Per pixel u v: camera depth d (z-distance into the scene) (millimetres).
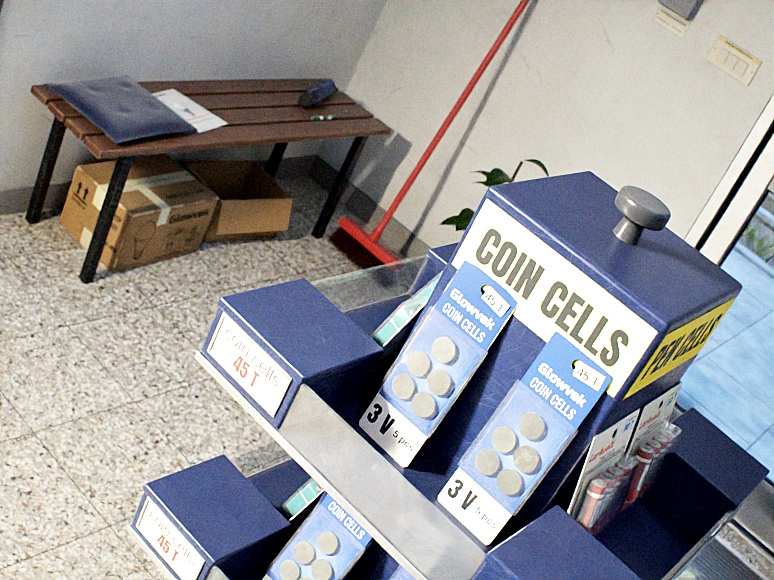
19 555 1957
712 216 3011
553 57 3249
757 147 2905
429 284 1024
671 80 3020
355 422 832
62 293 2713
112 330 2676
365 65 3708
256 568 937
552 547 708
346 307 3263
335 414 830
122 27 2796
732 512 867
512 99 3365
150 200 2897
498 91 3392
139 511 907
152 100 2752
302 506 966
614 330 713
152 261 3005
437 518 774
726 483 879
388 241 3752
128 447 2346
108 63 2844
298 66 3487
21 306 2594
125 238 2830
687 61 2979
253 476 1046
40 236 2883
